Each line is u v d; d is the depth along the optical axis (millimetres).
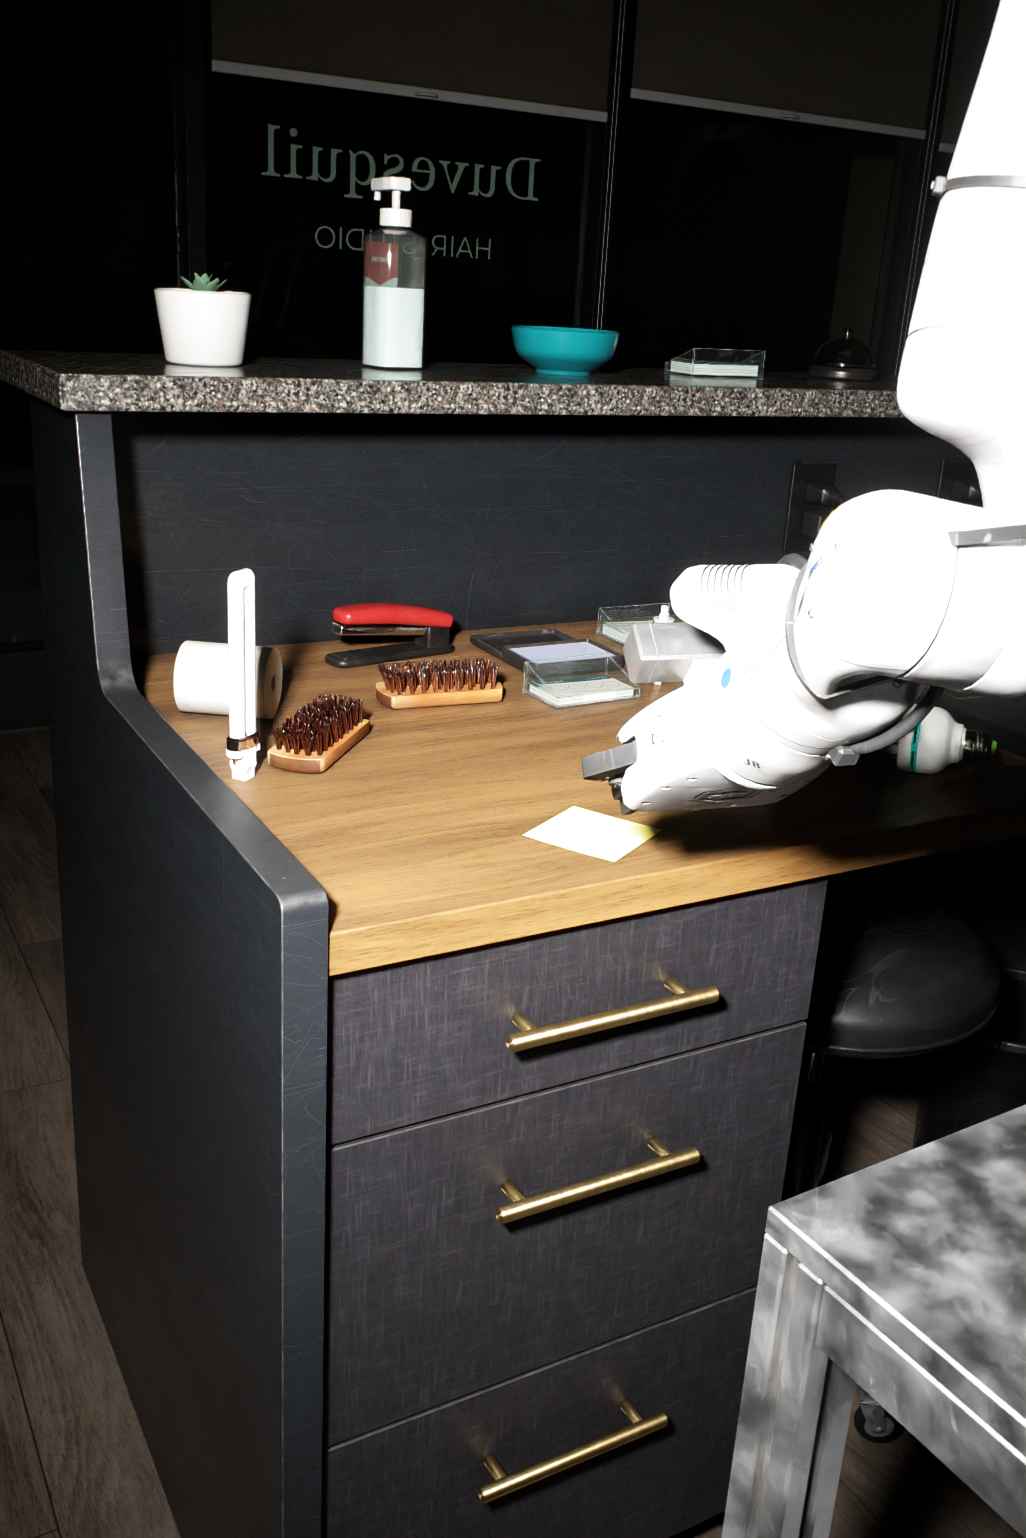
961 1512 1360
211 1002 958
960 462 1846
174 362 1264
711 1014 1028
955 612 489
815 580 511
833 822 1046
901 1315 593
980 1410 559
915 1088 2097
